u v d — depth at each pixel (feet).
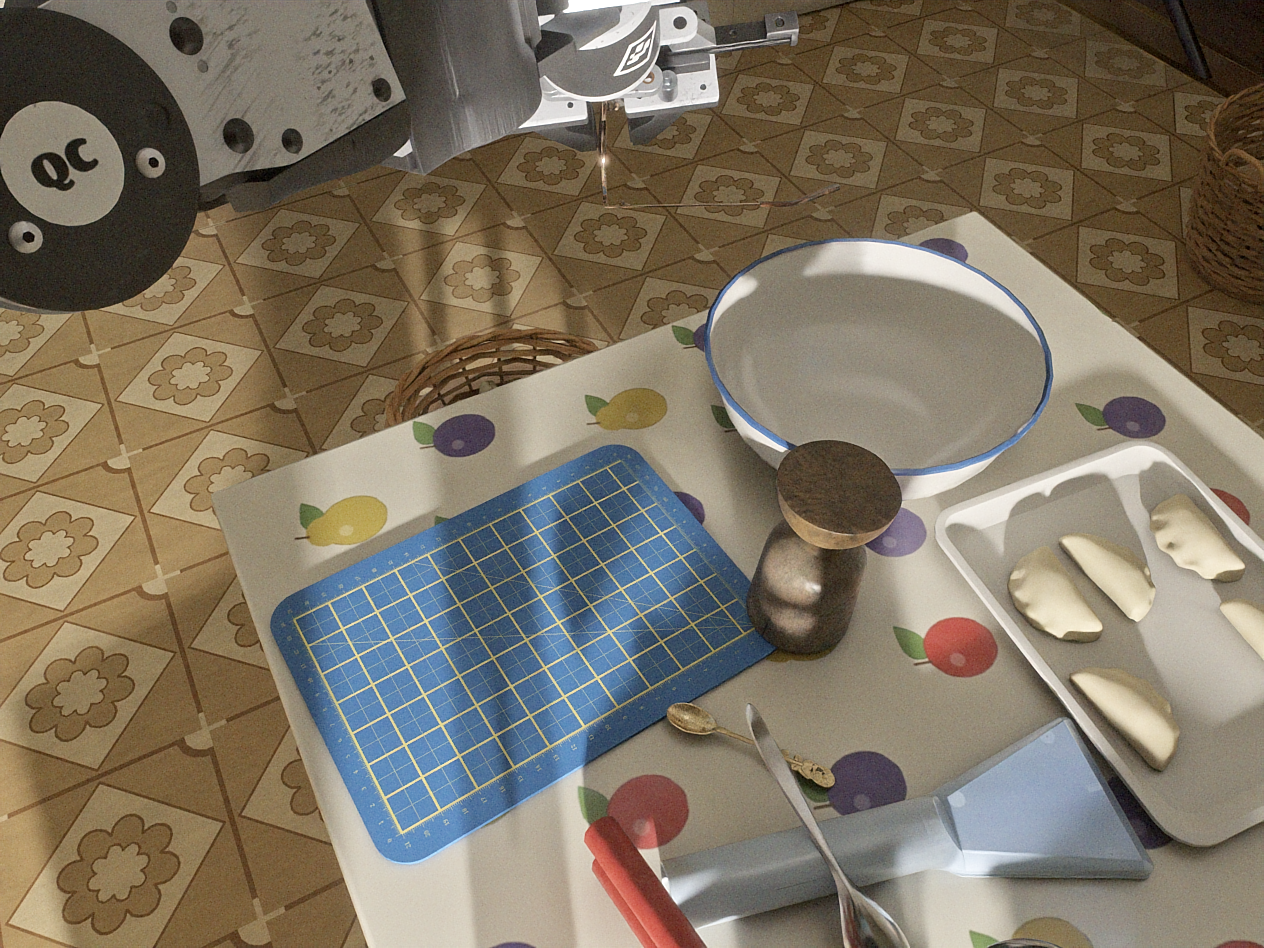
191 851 4.533
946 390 2.746
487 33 0.978
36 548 5.606
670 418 2.752
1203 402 2.769
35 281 0.663
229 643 5.210
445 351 4.037
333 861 4.498
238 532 2.522
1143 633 2.305
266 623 2.353
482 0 0.959
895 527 2.510
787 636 2.238
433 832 2.028
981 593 2.328
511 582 2.406
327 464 2.660
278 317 6.801
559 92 1.479
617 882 1.804
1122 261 7.081
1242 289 6.700
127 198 0.699
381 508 2.565
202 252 7.253
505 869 1.990
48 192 0.660
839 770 2.112
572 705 2.201
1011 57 8.867
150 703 4.998
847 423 2.721
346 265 7.143
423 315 6.799
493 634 2.316
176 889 4.428
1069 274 6.998
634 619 2.338
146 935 4.308
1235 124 6.902
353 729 2.171
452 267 7.117
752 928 1.916
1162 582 2.392
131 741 4.872
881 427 2.710
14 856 4.527
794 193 7.629
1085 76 8.653
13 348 6.635
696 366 2.878
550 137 1.697
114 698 5.018
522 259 7.165
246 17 0.754
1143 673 2.241
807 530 1.982
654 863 1.995
